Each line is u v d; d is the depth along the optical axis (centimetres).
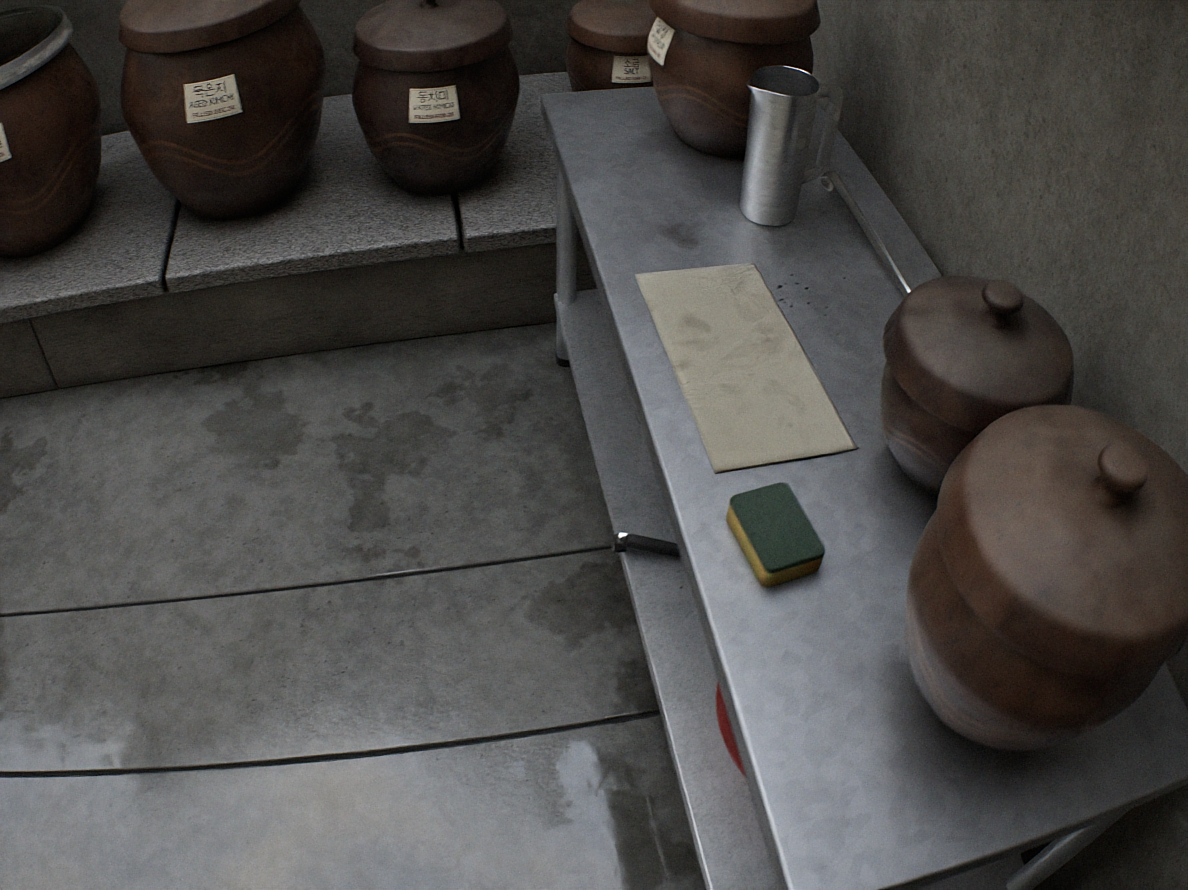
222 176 174.3
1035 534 65.2
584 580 164.4
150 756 138.6
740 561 96.6
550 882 128.8
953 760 81.3
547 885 128.5
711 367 114.6
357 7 213.9
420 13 171.0
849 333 119.7
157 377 195.6
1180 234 85.1
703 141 143.6
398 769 140.3
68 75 164.9
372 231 185.8
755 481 103.6
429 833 133.4
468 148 181.9
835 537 98.6
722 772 124.4
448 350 201.5
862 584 94.7
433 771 140.3
